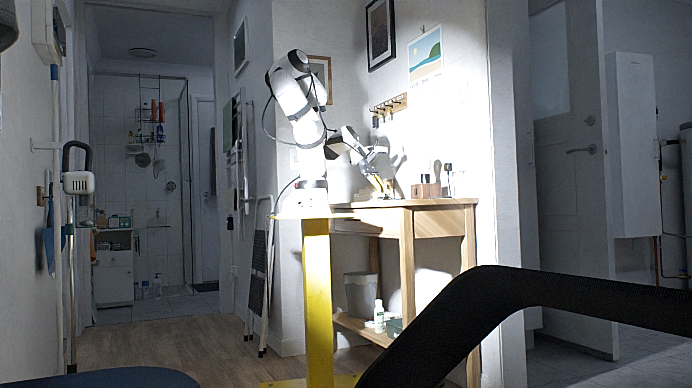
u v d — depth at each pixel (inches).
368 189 107.54
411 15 97.13
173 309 161.82
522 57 103.09
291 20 108.68
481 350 79.84
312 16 110.62
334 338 109.31
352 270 112.06
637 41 151.40
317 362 79.10
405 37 99.41
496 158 76.30
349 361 100.27
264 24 113.30
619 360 94.90
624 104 137.98
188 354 109.38
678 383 82.16
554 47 106.22
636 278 147.36
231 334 125.92
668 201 154.13
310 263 79.38
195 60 214.30
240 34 133.88
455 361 6.71
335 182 111.26
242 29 131.42
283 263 105.93
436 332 6.45
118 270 167.78
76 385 9.94
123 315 154.96
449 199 77.34
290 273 106.45
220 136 153.52
